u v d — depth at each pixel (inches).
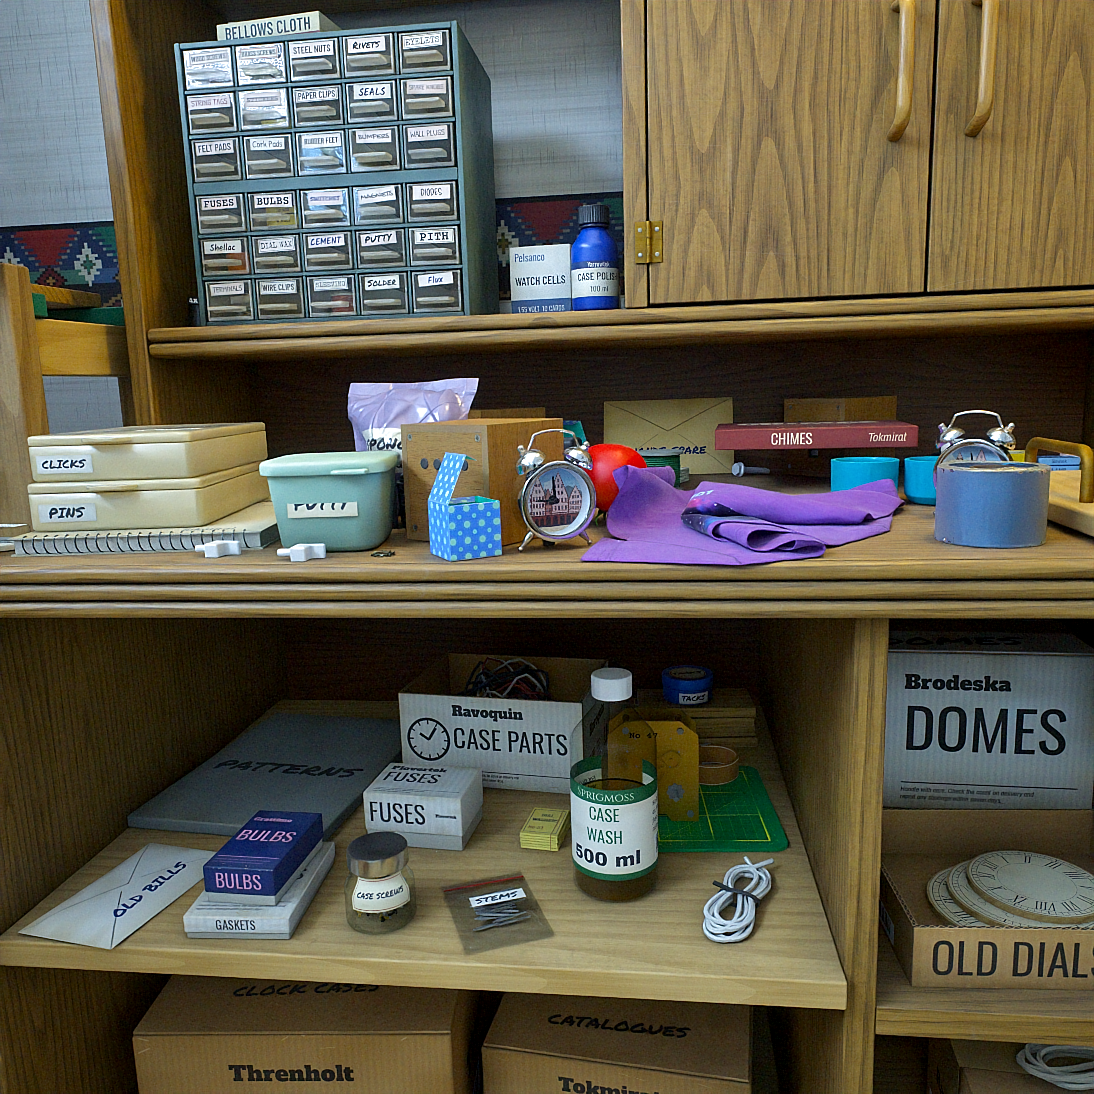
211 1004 34.69
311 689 51.10
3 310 31.94
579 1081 34.77
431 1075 33.11
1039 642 36.63
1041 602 22.33
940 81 32.27
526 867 31.84
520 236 46.36
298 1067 33.26
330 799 36.45
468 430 25.78
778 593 22.99
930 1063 34.51
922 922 29.27
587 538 25.93
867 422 37.81
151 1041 33.28
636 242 34.45
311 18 35.99
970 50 31.98
